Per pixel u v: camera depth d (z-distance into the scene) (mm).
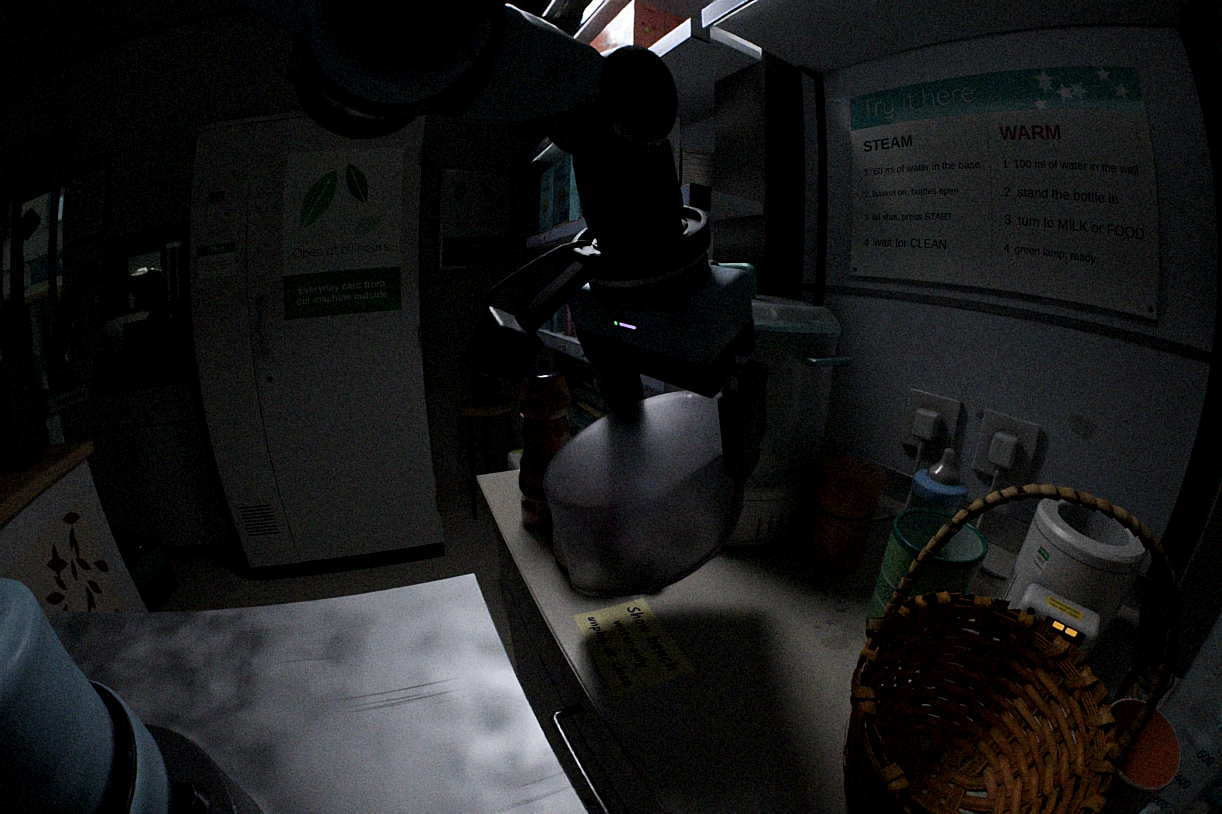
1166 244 178
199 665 174
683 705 260
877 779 111
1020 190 333
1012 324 385
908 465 544
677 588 396
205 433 1329
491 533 2006
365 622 273
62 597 328
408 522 1628
